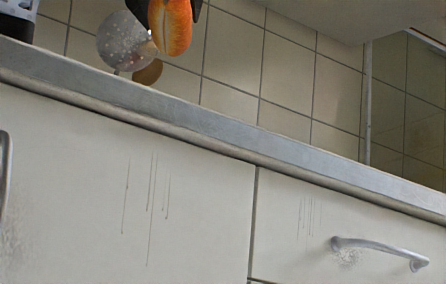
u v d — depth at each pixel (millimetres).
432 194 1448
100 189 1085
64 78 1049
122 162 1110
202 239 1173
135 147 1124
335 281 1315
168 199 1146
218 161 1205
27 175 1026
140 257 1109
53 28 1755
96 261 1070
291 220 1275
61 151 1058
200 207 1177
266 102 2086
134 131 1126
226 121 1196
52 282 1030
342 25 2180
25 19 1166
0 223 951
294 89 2148
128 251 1099
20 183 1020
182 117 1151
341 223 1338
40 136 1043
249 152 1218
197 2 1345
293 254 1270
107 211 1088
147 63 1602
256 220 1235
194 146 1183
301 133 2145
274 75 2113
